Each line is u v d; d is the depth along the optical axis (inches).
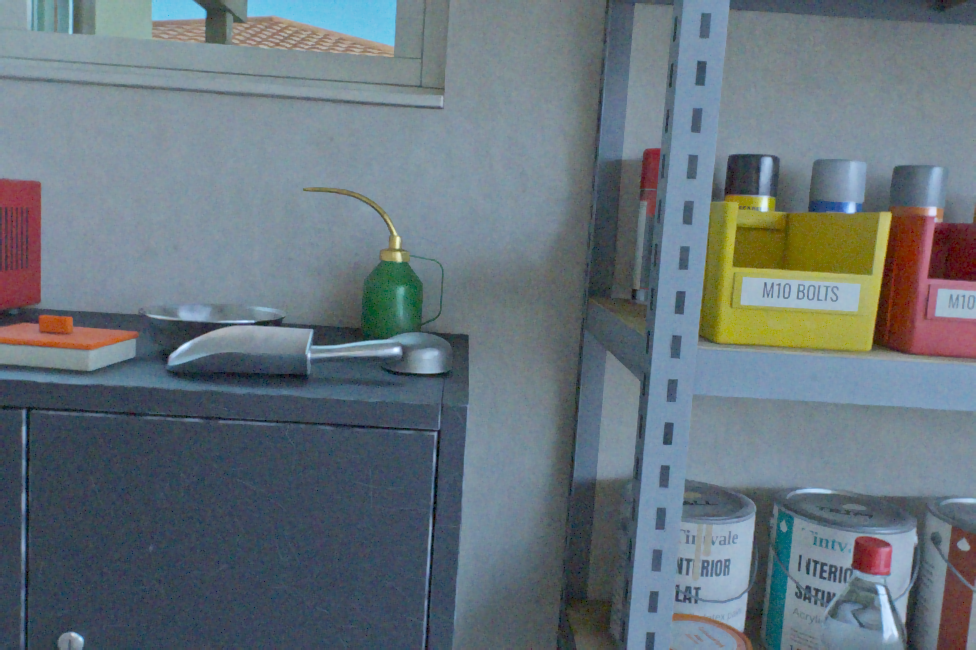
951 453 48.89
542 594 49.33
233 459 29.78
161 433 29.62
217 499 29.93
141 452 29.68
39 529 29.91
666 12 45.74
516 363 47.74
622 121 46.11
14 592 30.15
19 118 45.63
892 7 45.65
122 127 45.80
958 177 47.10
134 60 48.08
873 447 48.75
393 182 46.45
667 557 30.34
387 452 29.88
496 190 46.62
